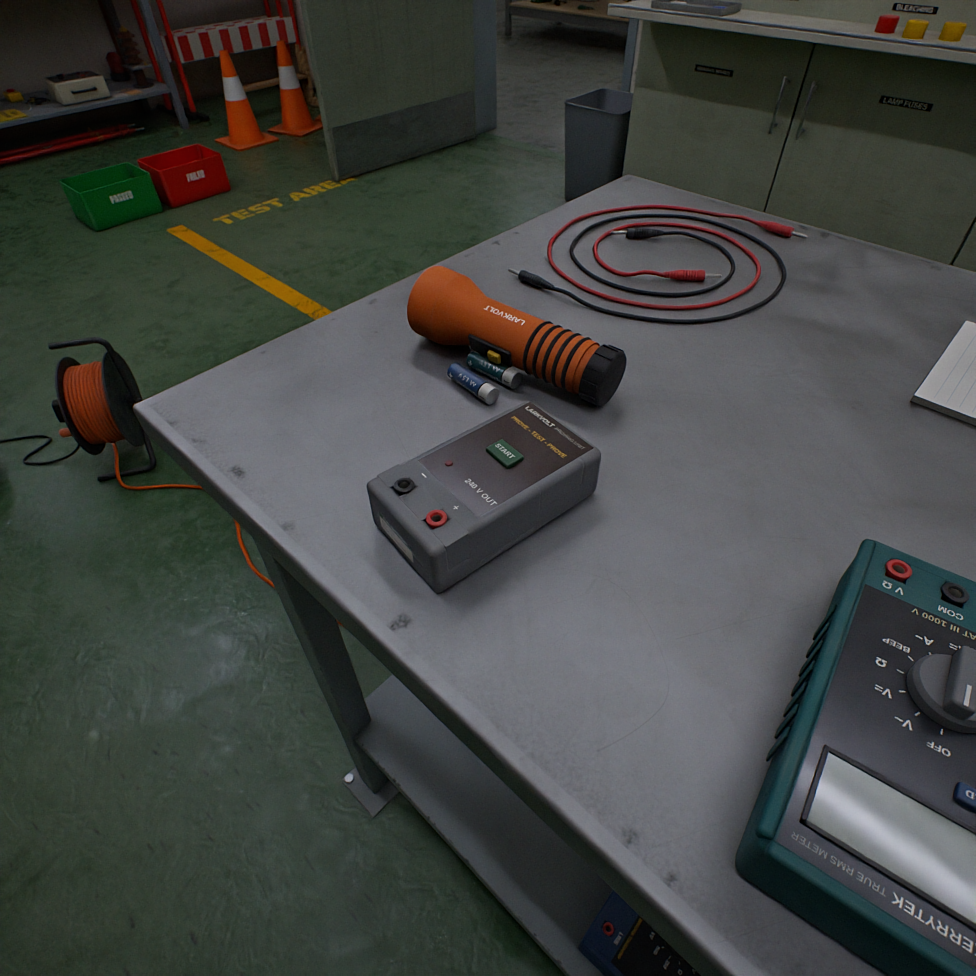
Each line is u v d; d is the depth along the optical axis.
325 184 3.149
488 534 0.357
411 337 0.559
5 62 3.531
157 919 0.959
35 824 1.056
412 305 0.517
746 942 0.244
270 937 0.941
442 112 3.385
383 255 2.573
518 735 0.303
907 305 0.589
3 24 3.451
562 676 0.325
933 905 0.217
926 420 0.469
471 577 0.371
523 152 3.463
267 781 1.101
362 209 2.918
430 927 0.947
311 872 1.001
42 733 1.167
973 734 0.259
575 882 0.773
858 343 0.544
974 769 0.249
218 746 1.146
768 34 1.834
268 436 0.464
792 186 2.216
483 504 0.358
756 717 0.308
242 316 2.238
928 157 1.908
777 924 0.248
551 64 4.950
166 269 2.506
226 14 4.206
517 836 0.810
